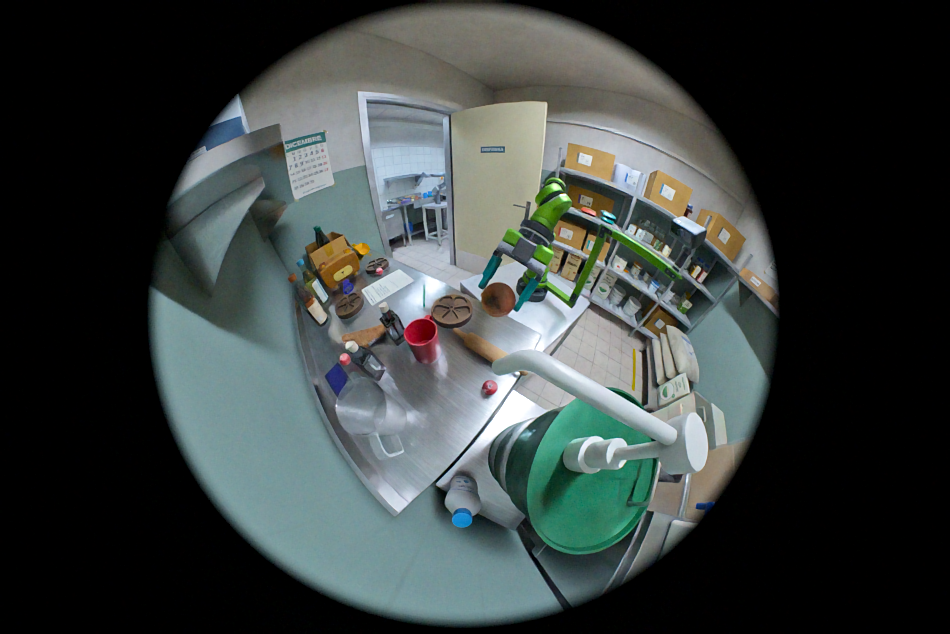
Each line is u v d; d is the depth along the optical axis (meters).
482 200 1.462
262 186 0.078
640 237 0.884
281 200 0.272
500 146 0.947
